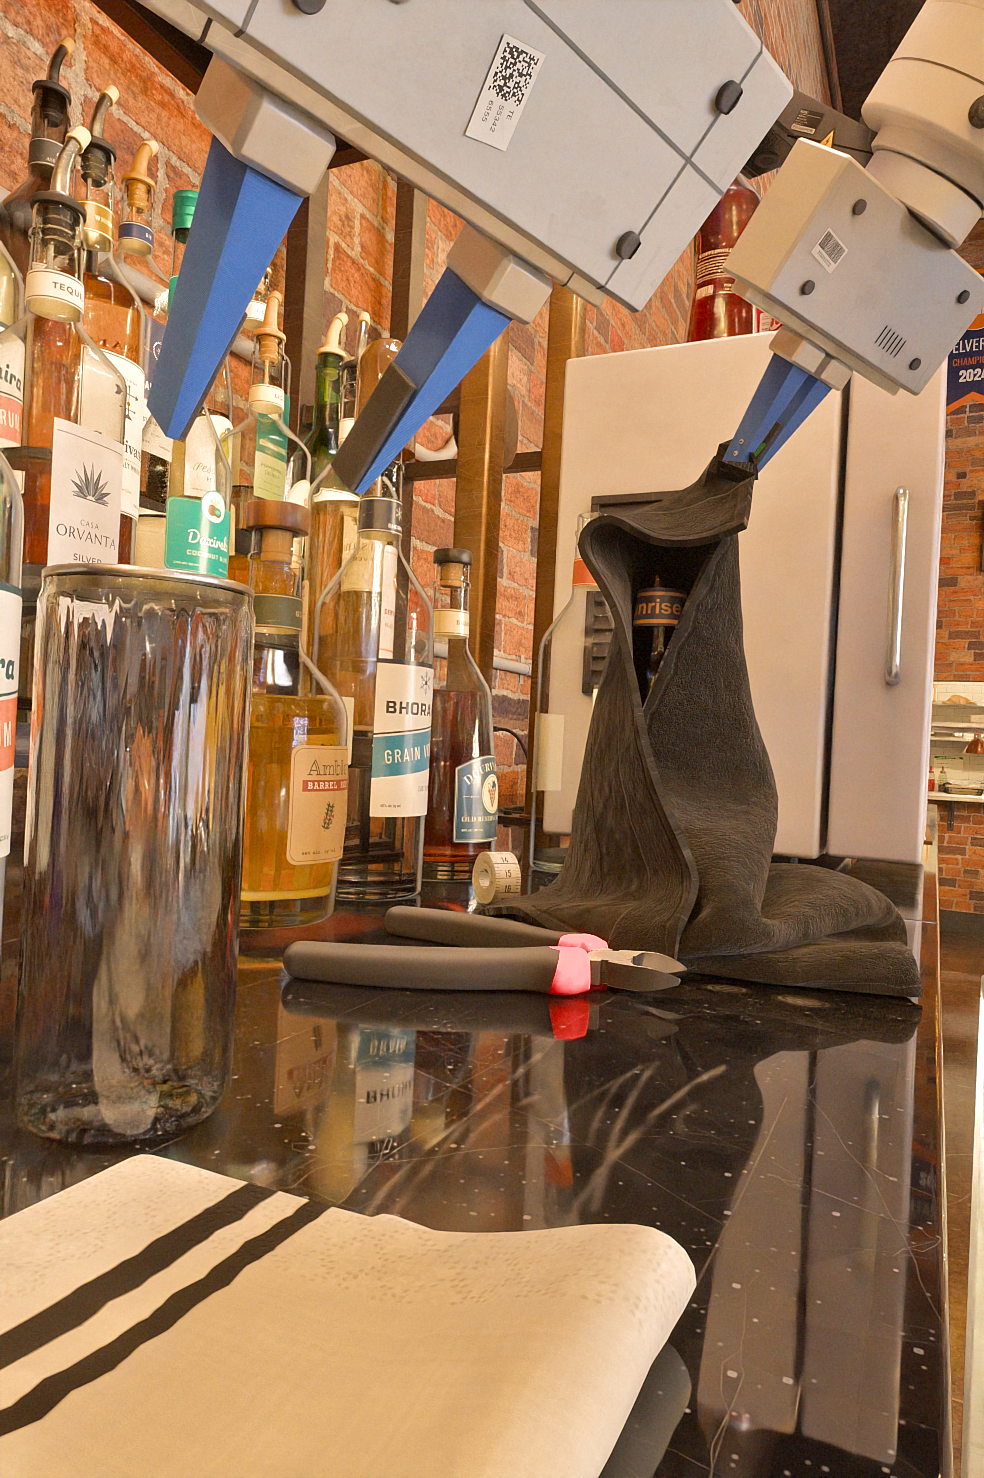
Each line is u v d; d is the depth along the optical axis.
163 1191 0.221
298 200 0.185
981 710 9.355
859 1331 0.184
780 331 0.461
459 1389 0.145
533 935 0.463
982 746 6.500
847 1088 0.317
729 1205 0.231
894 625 0.812
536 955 0.414
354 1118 0.272
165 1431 0.145
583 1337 0.151
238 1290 0.182
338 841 0.549
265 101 0.167
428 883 0.710
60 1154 0.241
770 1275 0.201
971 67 0.383
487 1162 0.248
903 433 0.847
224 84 0.172
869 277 0.433
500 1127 0.270
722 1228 0.220
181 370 0.202
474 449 1.061
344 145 1.114
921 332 0.469
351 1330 0.169
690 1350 0.175
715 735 0.495
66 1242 0.198
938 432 0.836
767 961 0.447
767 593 0.892
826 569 0.871
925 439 0.840
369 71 0.166
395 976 0.407
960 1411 1.744
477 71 0.176
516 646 1.959
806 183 0.403
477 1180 0.237
